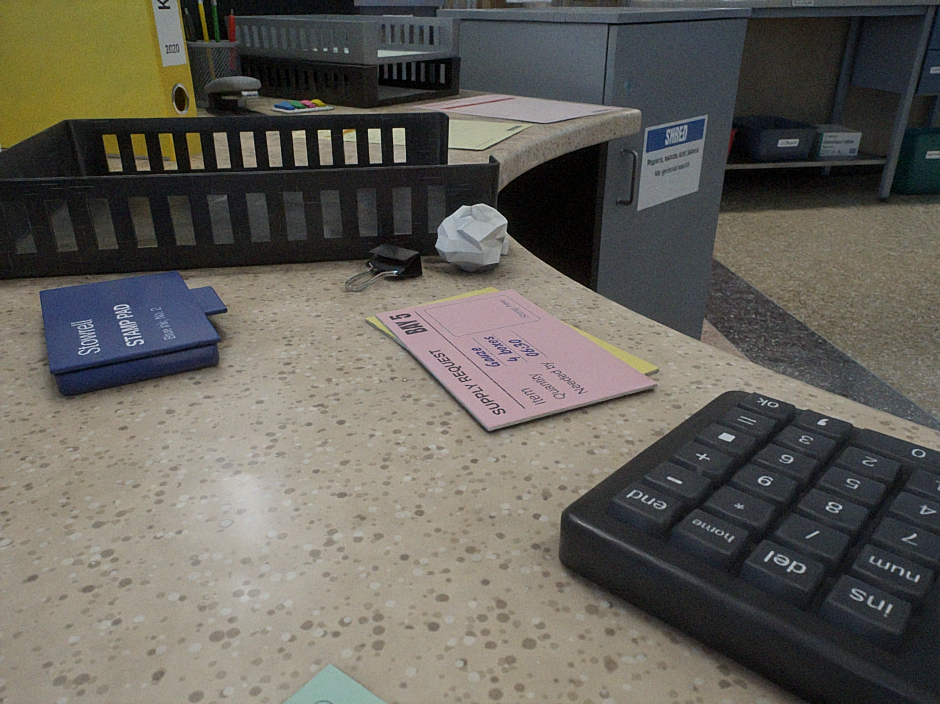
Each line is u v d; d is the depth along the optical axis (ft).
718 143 5.469
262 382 1.195
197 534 0.860
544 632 0.728
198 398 1.148
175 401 1.139
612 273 4.945
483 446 1.026
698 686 0.673
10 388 1.177
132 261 1.646
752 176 13.775
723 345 7.258
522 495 0.926
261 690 0.669
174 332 1.240
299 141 3.153
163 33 2.642
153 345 1.194
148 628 0.734
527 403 1.105
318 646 0.713
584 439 1.043
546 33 4.548
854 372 6.746
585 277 4.547
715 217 5.785
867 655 0.625
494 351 1.267
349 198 1.672
